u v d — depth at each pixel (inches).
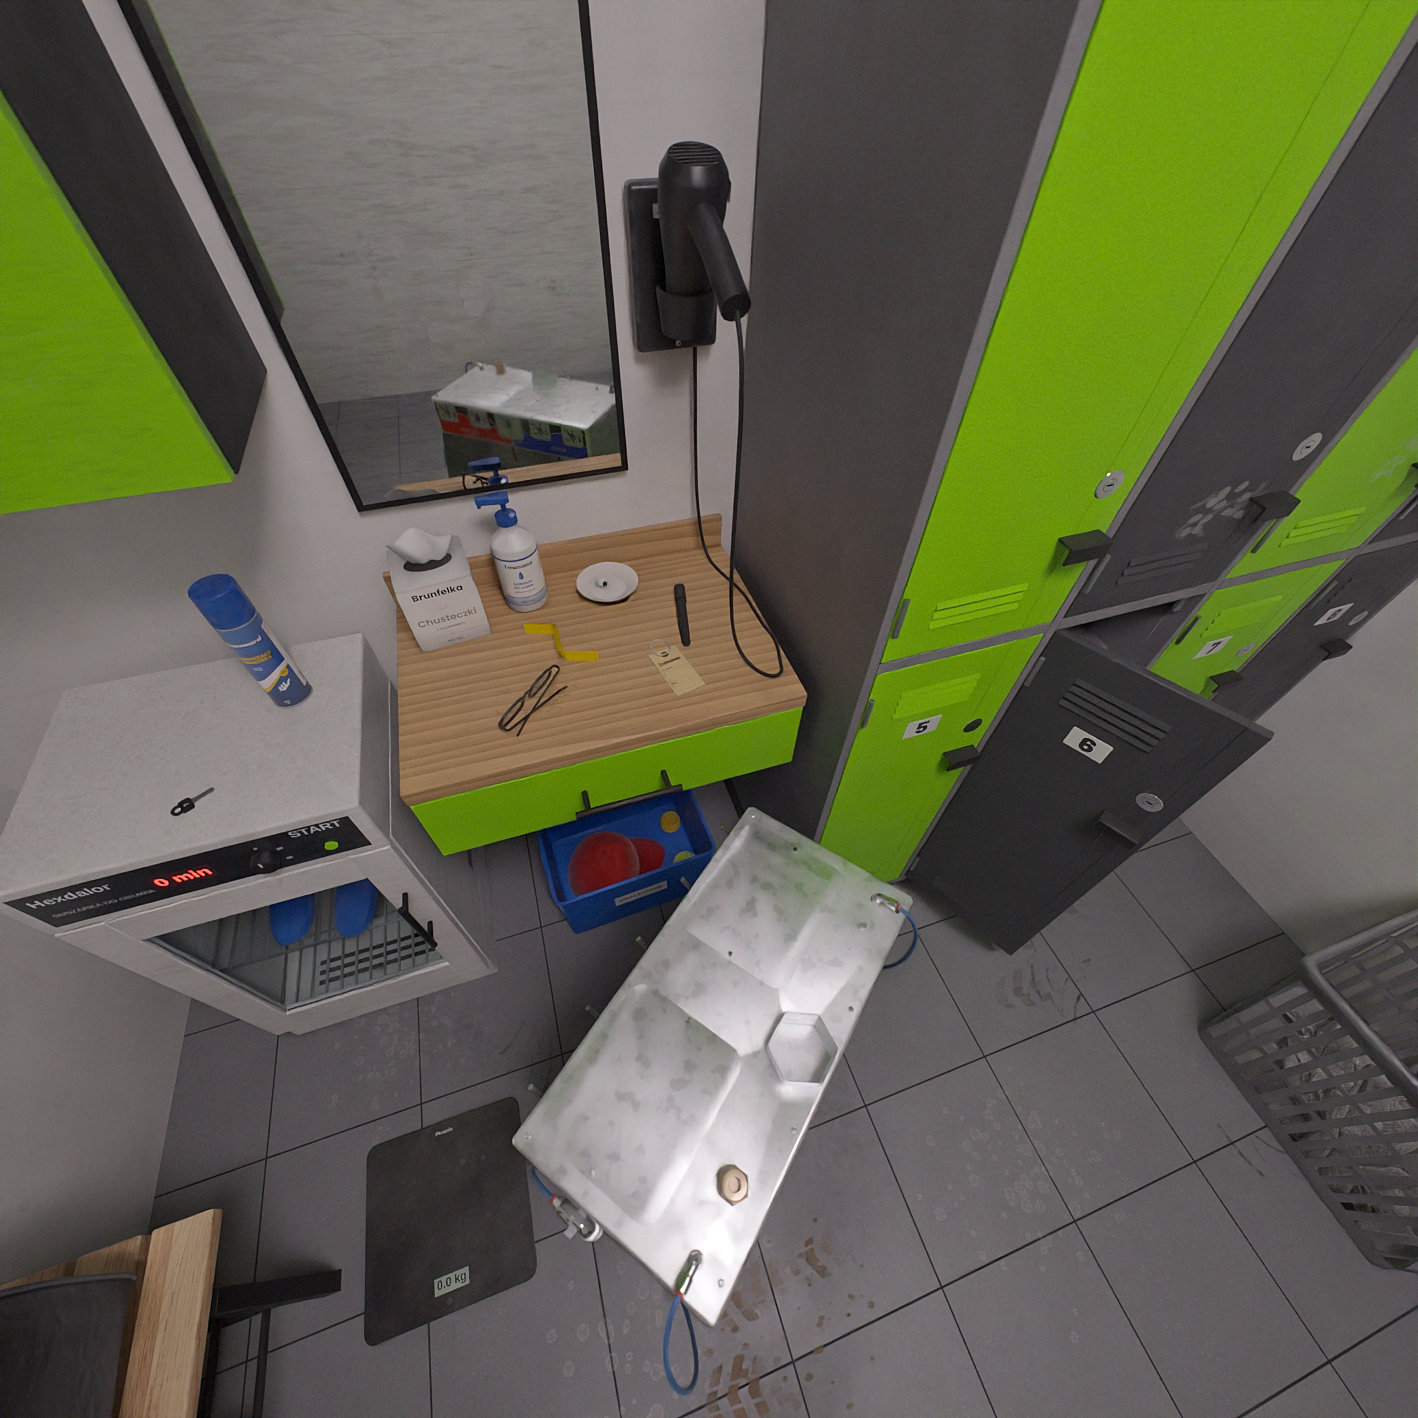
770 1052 24.88
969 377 21.05
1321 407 28.06
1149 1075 53.84
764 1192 22.49
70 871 30.42
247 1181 48.25
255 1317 43.44
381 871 38.30
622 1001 26.53
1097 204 18.10
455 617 38.30
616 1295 44.44
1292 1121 51.43
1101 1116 51.85
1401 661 48.63
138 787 33.54
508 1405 40.98
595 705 36.71
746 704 36.93
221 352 25.83
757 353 35.85
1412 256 23.26
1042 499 26.71
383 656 45.76
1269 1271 45.80
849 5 21.87
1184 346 22.99
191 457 23.04
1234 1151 50.45
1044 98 15.86
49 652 37.78
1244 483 30.48
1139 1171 49.51
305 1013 49.57
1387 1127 50.79
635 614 41.89
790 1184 48.64
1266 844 61.77
